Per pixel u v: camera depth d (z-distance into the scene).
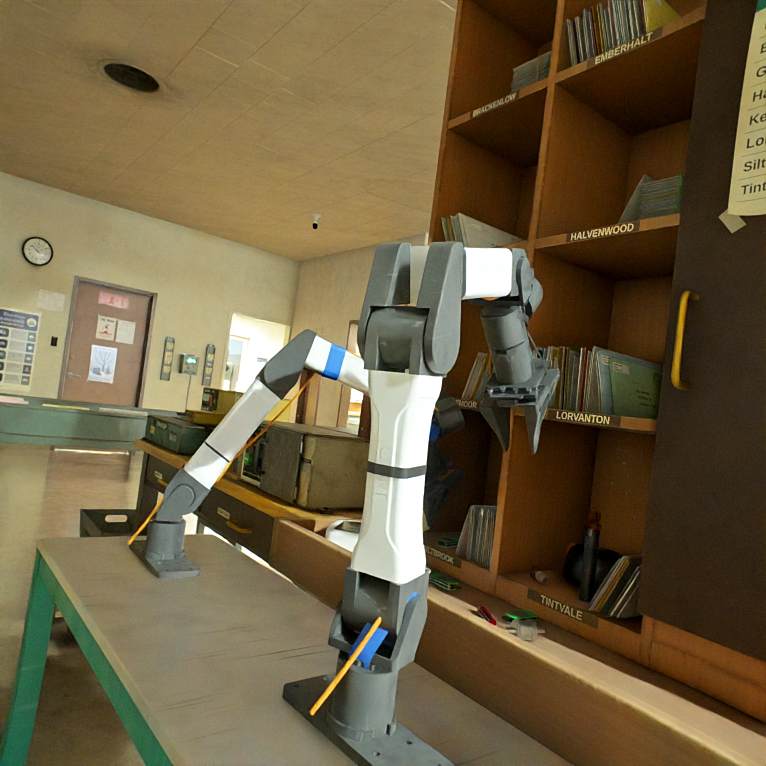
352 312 8.161
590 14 1.136
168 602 0.885
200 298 8.662
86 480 5.995
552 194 1.164
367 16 3.331
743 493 0.785
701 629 0.806
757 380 0.788
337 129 4.752
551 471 1.203
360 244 8.032
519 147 1.436
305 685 0.668
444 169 1.394
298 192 6.344
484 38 1.450
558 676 0.661
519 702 0.697
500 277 0.753
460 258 0.609
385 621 0.593
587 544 1.031
